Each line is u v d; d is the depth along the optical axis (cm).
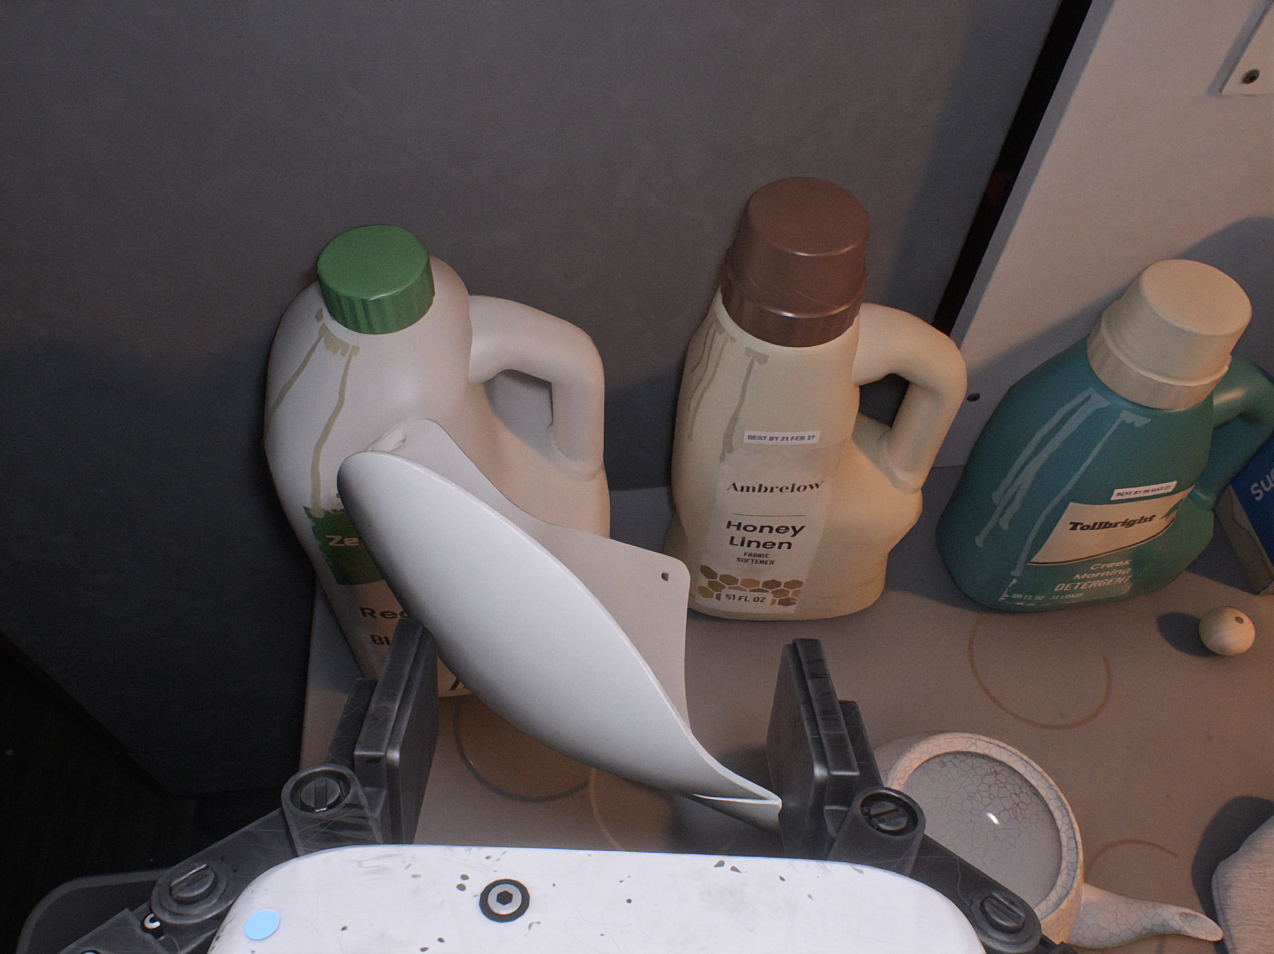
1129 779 56.3
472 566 16.2
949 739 49.0
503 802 54.2
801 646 19.3
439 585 16.9
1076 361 50.0
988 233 115.2
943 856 15.9
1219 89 48.2
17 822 139.3
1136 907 45.9
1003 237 55.6
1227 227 56.2
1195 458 50.6
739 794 18.6
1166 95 48.3
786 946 11.9
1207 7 44.6
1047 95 100.9
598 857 12.9
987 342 62.1
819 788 16.6
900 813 16.2
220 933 12.0
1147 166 51.8
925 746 48.7
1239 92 48.1
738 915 12.3
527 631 16.4
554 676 16.8
